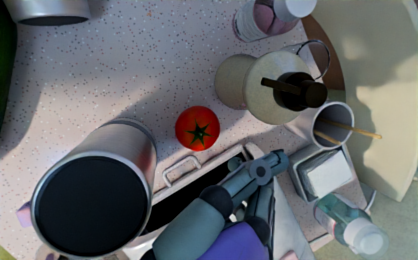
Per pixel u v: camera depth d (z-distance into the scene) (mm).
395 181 396
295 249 315
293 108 190
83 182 140
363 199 434
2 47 238
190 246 118
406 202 438
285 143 373
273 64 204
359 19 369
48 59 281
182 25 303
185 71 316
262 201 157
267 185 169
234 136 352
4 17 232
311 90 167
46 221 137
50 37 277
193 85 323
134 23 291
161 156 337
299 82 186
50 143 303
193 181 339
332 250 427
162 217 342
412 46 339
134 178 147
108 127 228
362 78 431
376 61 394
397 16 329
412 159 380
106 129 217
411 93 368
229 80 274
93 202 143
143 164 165
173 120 328
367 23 365
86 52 287
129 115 315
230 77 273
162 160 338
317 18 420
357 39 397
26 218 294
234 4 310
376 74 405
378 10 339
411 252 371
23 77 280
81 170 139
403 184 386
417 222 402
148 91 313
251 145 336
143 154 186
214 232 125
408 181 384
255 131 358
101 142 163
